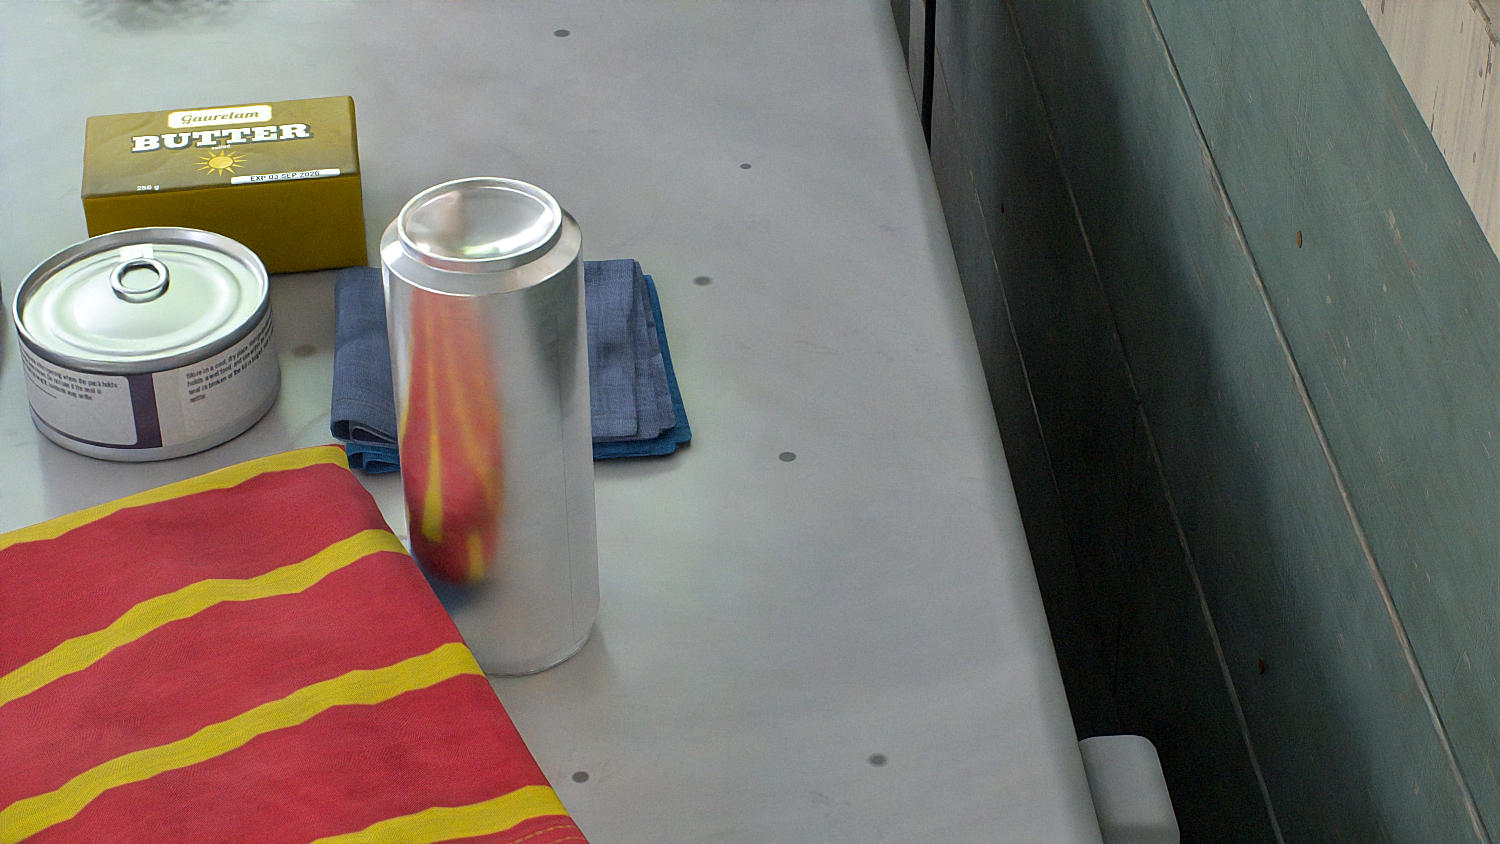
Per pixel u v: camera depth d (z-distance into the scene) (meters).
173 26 1.273
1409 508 0.903
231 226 1.094
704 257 1.118
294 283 1.106
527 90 1.224
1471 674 0.848
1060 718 0.905
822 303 1.091
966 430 1.025
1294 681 1.063
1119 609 1.405
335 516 0.899
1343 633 0.991
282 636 0.858
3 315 1.090
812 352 1.065
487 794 0.822
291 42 1.260
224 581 0.877
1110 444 1.405
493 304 0.840
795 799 0.874
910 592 0.952
